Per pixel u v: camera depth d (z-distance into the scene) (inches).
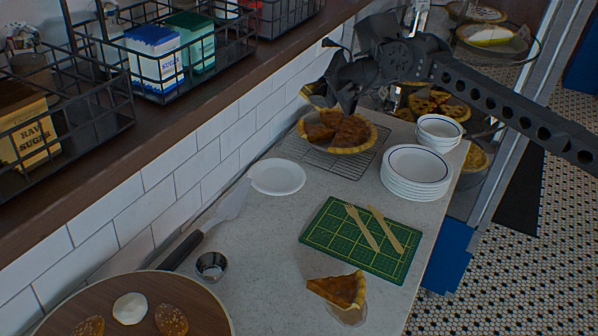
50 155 14.82
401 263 36.82
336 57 31.82
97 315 25.88
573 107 139.78
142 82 19.09
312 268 35.83
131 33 18.88
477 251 86.87
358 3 34.81
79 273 28.23
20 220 13.70
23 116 14.08
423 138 48.46
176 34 19.34
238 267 35.33
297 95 51.05
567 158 20.63
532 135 21.81
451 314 74.78
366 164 46.68
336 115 51.98
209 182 39.40
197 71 21.70
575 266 85.72
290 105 50.20
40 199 14.49
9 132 13.20
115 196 28.83
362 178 45.72
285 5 31.15
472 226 63.73
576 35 45.57
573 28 45.37
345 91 30.28
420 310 74.93
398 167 44.00
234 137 40.77
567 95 146.41
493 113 23.35
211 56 21.15
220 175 40.81
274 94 45.40
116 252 30.90
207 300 27.27
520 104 22.16
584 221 96.50
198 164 36.70
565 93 147.52
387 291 34.59
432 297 76.95
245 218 39.77
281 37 27.28
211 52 22.05
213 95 20.87
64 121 15.88
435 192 42.46
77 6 21.64
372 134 48.57
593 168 19.75
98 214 27.96
